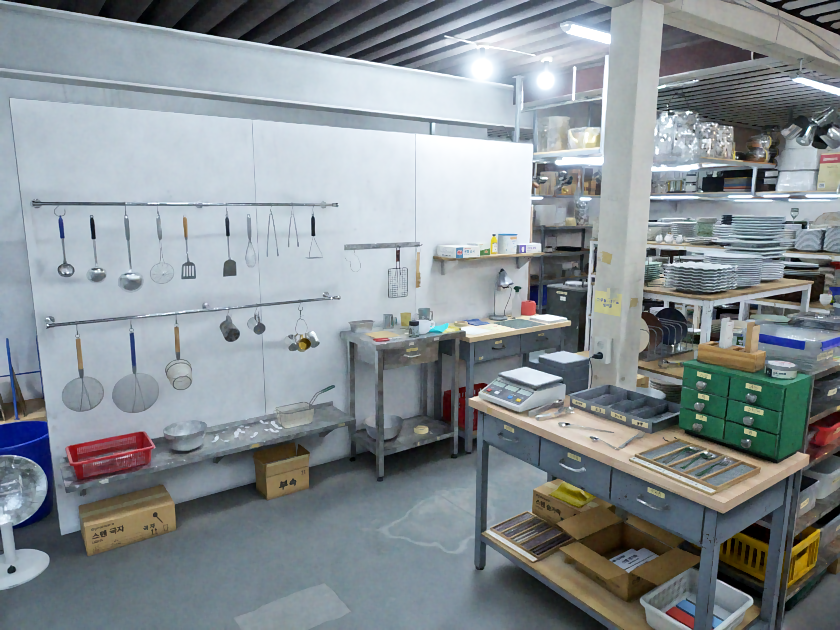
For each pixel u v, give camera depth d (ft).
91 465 9.798
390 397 13.791
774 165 18.805
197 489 11.416
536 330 14.125
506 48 12.836
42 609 8.305
